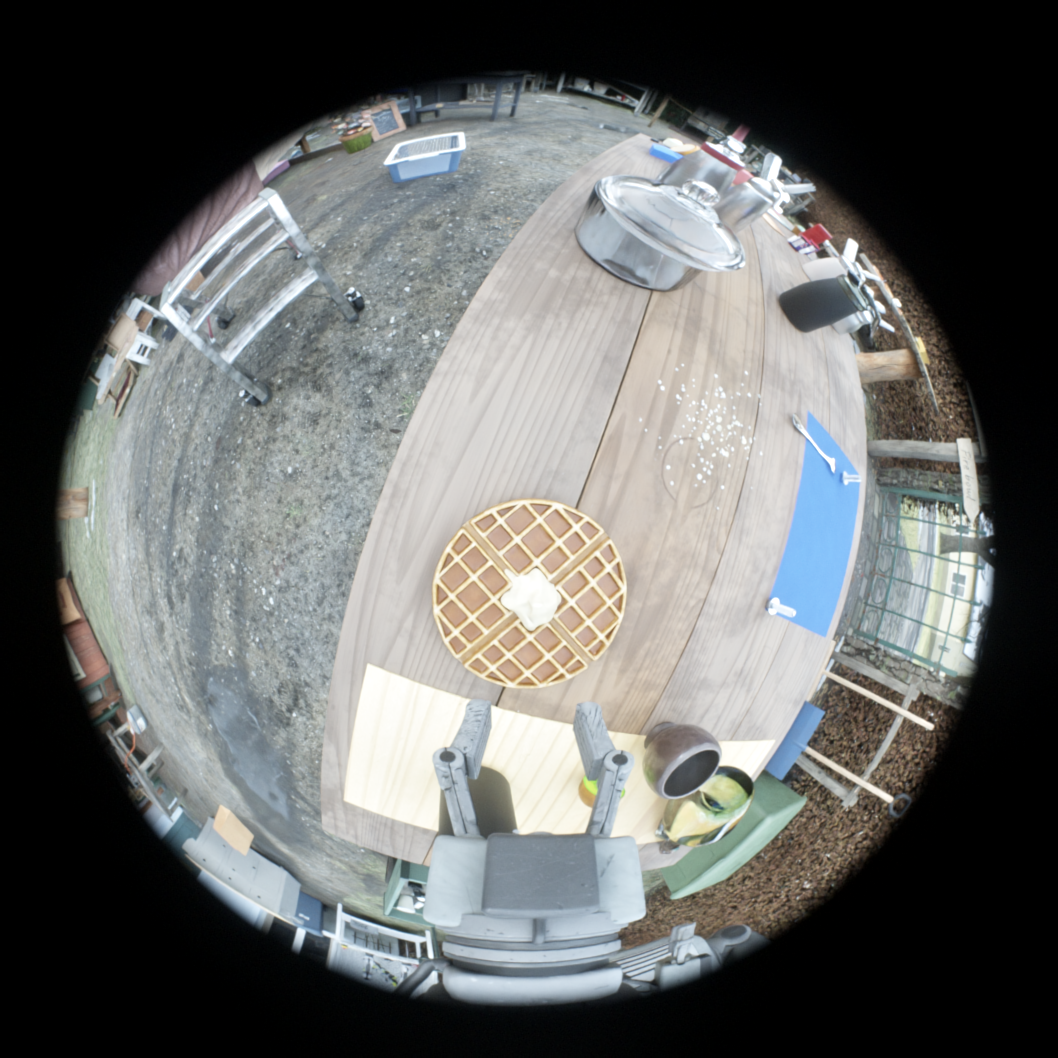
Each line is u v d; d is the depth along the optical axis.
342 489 1.012
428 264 0.959
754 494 0.362
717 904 0.821
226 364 0.631
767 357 0.351
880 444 1.174
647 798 0.387
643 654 0.360
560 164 0.925
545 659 0.326
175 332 0.667
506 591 0.318
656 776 0.293
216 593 0.965
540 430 0.323
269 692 1.028
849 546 0.405
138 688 0.799
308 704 1.055
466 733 0.159
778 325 0.350
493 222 0.962
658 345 0.330
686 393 0.339
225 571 0.966
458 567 0.313
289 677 1.031
